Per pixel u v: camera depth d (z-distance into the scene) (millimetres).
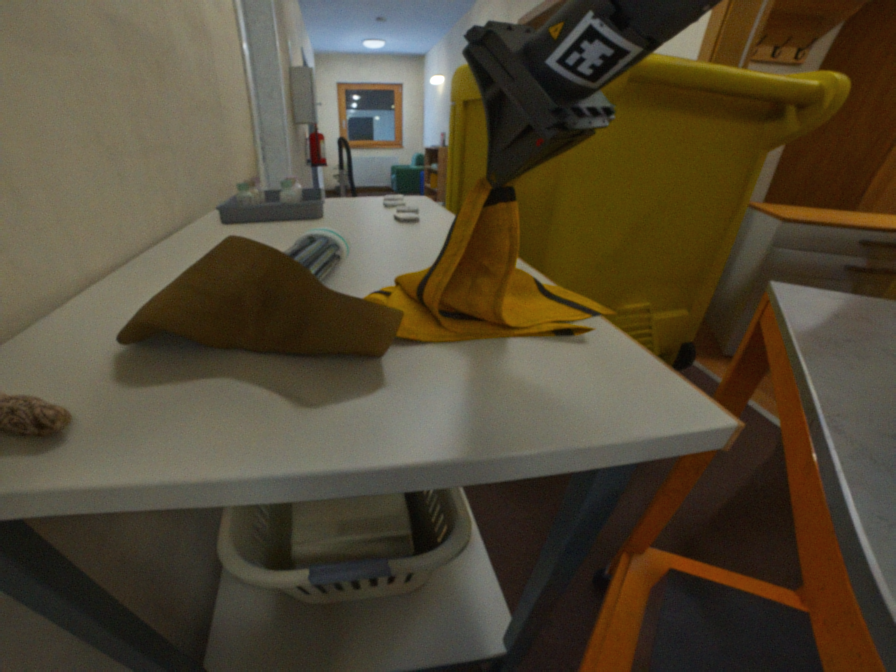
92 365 300
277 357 316
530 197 1142
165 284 471
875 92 1891
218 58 1056
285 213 818
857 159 1992
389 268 523
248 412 254
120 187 562
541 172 1071
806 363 284
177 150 776
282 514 797
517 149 303
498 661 638
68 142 446
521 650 573
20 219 371
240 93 1302
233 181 1210
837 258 1568
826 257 1579
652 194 1178
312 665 559
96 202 502
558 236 1131
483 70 271
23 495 188
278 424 244
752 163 1227
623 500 1149
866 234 1489
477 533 797
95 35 509
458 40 4361
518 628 517
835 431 213
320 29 4600
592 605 861
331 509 673
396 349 331
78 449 215
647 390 282
